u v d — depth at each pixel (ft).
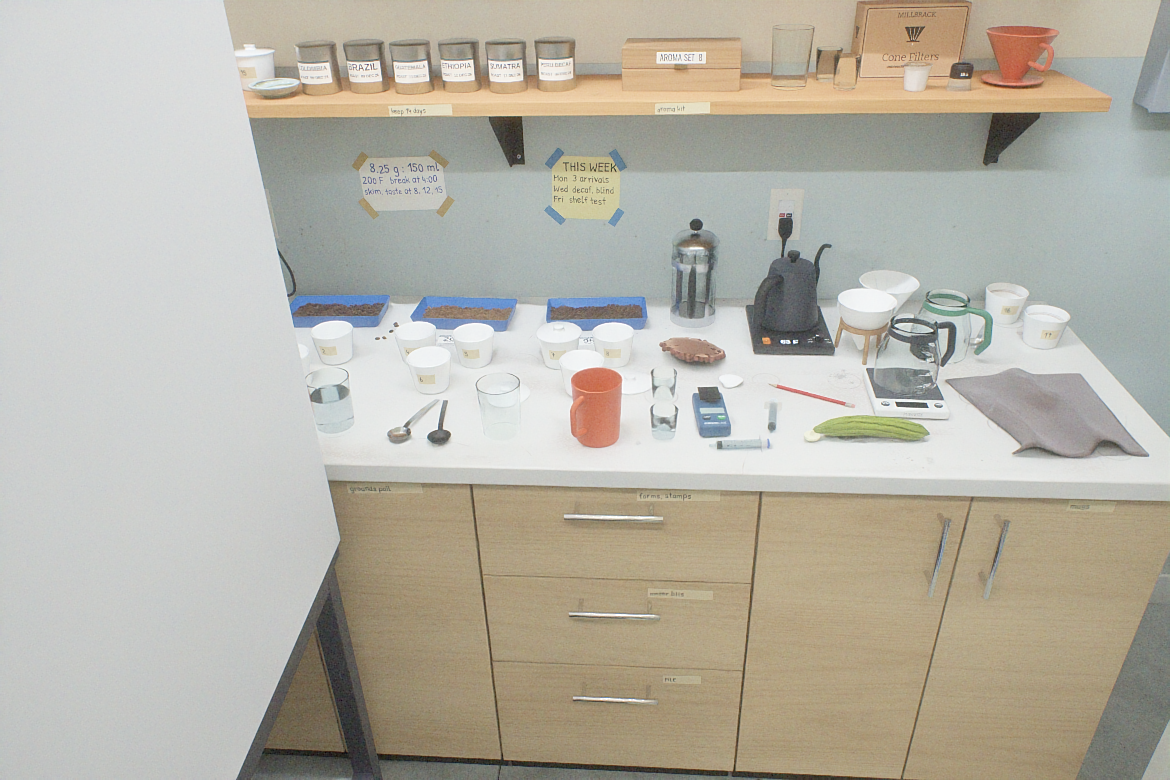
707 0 5.597
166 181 3.044
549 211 6.387
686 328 6.194
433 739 6.127
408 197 6.408
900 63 5.410
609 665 5.635
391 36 5.850
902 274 6.197
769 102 5.066
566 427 5.105
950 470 4.648
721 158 6.105
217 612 3.419
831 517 4.885
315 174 6.379
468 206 6.419
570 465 4.771
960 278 6.426
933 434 4.950
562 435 5.032
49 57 2.428
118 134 2.757
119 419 2.760
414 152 6.242
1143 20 5.474
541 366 5.757
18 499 2.302
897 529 4.895
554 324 5.752
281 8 5.810
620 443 4.946
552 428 5.099
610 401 4.753
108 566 2.701
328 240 6.638
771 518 4.920
